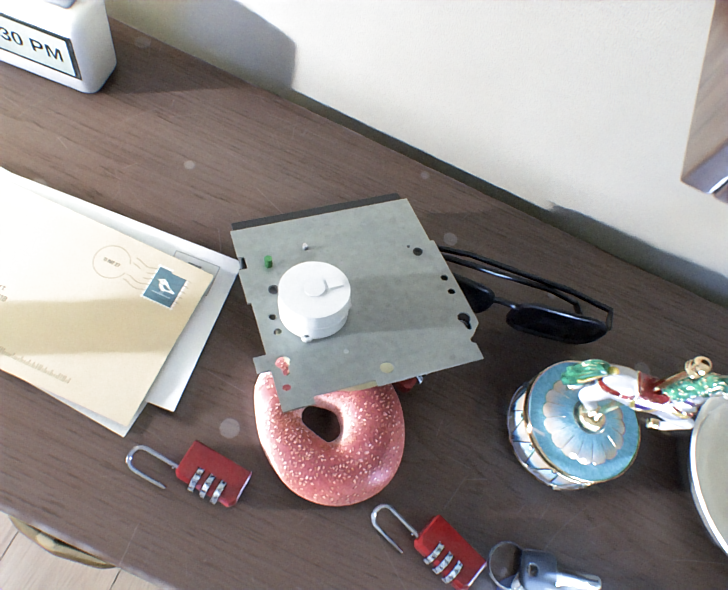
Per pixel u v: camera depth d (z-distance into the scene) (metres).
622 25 0.336
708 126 0.199
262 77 0.482
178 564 0.328
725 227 0.423
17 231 0.380
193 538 0.334
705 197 0.409
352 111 0.473
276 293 0.360
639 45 0.342
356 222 0.400
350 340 0.343
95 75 0.422
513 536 0.367
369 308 0.357
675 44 0.333
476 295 0.399
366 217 0.404
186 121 0.442
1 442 0.336
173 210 0.412
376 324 0.351
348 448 0.345
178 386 0.361
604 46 0.350
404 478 0.369
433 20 0.380
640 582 0.370
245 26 0.445
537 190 0.465
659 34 0.332
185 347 0.372
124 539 0.328
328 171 0.448
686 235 0.443
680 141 0.382
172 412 0.359
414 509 0.363
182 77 0.457
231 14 0.441
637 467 0.400
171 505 0.339
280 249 0.382
